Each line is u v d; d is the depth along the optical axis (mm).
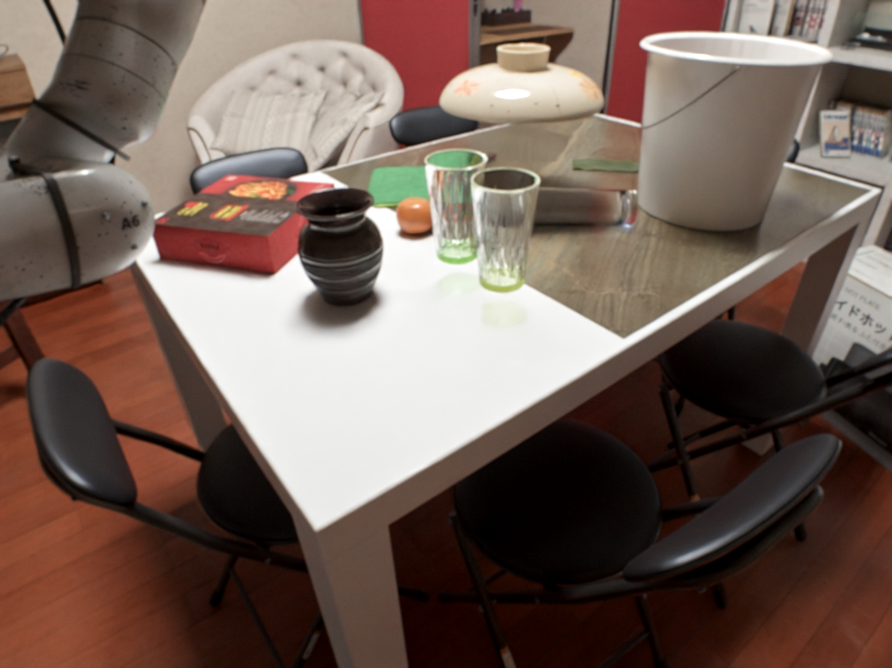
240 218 844
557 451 860
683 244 866
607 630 1073
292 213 852
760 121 784
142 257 885
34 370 679
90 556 1229
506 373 625
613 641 1055
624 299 740
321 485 503
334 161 2175
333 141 2016
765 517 476
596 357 644
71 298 2172
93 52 334
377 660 636
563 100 831
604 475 820
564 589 666
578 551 725
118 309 2093
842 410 1457
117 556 1229
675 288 759
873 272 1361
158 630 1090
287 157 1396
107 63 336
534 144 1296
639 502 785
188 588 1166
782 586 1128
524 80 848
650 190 936
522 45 920
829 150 2063
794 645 1028
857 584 1120
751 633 1052
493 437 567
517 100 826
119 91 341
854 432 1435
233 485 826
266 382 623
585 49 3066
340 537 488
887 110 2004
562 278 789
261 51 2570
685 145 842
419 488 528
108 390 1705
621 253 846
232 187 954
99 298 2164
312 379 625
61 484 582
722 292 764
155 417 1602
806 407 841
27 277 302
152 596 1150
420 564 1205
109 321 2026
